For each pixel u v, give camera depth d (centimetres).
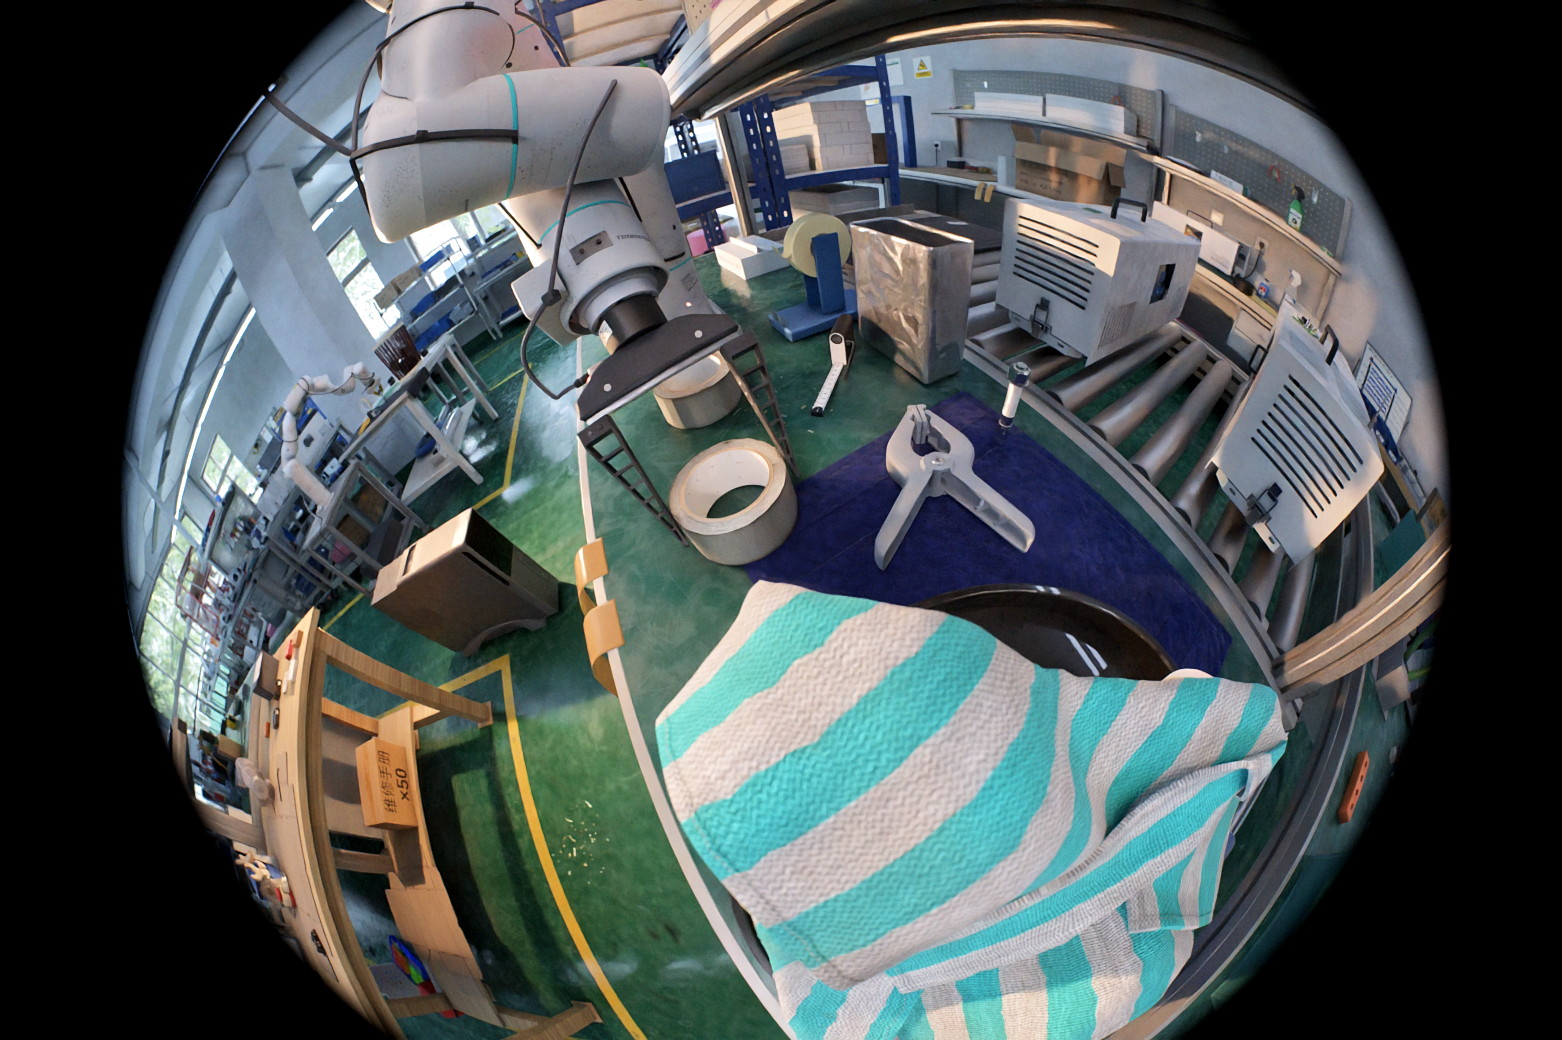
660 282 28.7
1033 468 32.3
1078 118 96.1
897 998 7.4
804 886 7.4
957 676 10.6
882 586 28.5
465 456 204.5
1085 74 74.0
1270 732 5.5
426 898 34.3
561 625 116.6
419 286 280.2
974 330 54.4
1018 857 6.5
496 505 163.6
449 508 173.7
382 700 101.3
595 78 11.4
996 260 71.8
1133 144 79.3
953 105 175.2
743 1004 37.3
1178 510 27.8
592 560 35.2
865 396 42.6
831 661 11.6
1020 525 25.4
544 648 111.9
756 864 7.9
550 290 20.0
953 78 152.1
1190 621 19.6
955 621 12.5
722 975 44.5
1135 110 66.9
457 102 6.6
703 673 14.0
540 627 116.6
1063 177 115.5
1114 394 137.1
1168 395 38.9
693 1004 36.7
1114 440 35.3
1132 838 7.6
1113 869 7.3
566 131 12.9
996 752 8.9
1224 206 61.5
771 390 29.6
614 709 96.8
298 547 124.2
